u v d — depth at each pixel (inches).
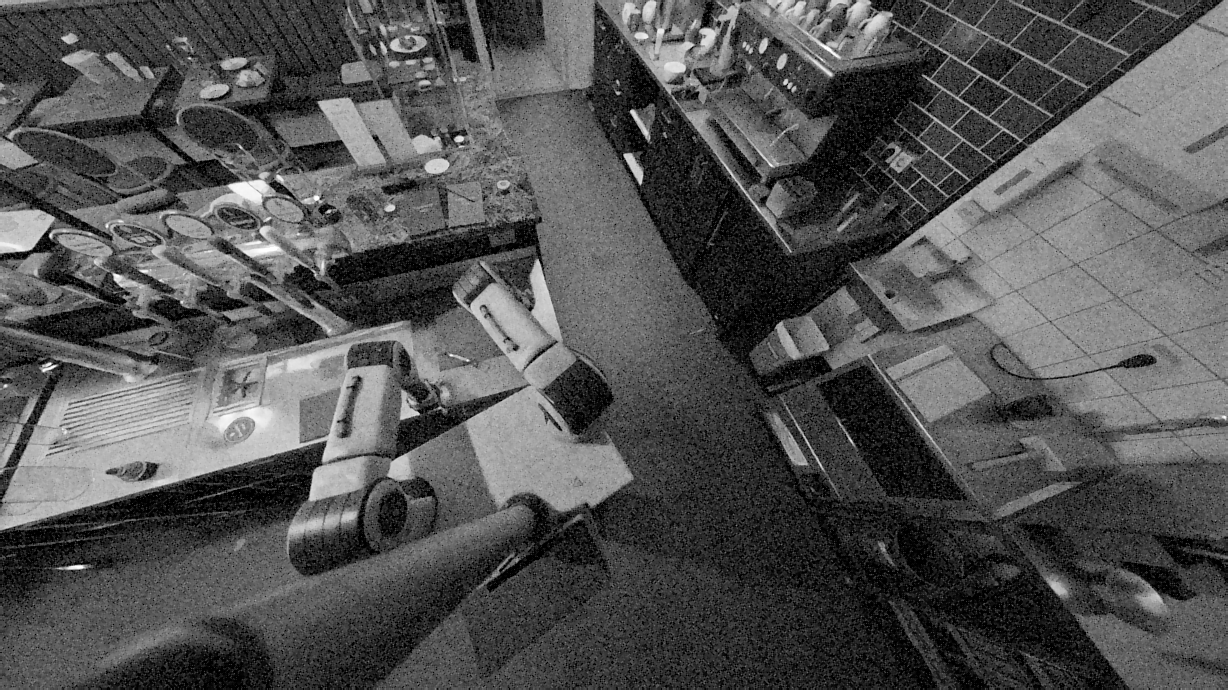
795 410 62.58
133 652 2.87
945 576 49.99
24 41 87.54
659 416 75.53
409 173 44.13
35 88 83.29
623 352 83.03
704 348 83.87
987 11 40.70
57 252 36.98
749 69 57.12
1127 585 31.89
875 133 55.93
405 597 5.15
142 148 104.03
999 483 37.95
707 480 69.30
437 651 56.10
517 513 15.40
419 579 5.73
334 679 3.56
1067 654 36.25
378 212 40.61
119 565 61.10
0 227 35.33
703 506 67.00
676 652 56.45
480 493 19.78
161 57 96.56
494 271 20.23
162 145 104.81
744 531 65.02
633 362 81.78
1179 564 27.00
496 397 44.64
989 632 39.65
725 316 80.15
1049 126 38.37
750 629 58.01
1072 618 31.54
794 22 49.34
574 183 112.87
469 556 8.04
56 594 58.99
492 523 11.35
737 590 60.59
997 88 41.51
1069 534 32.78
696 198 76.05
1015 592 46.93
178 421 39.67
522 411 22.20
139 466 34.32
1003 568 54.48
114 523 57.51
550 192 110.58
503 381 40.88
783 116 58.59
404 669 54.99
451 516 19.24
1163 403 35.93
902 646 57.21
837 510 58.77
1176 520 27.17
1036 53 37.99
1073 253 39.15
